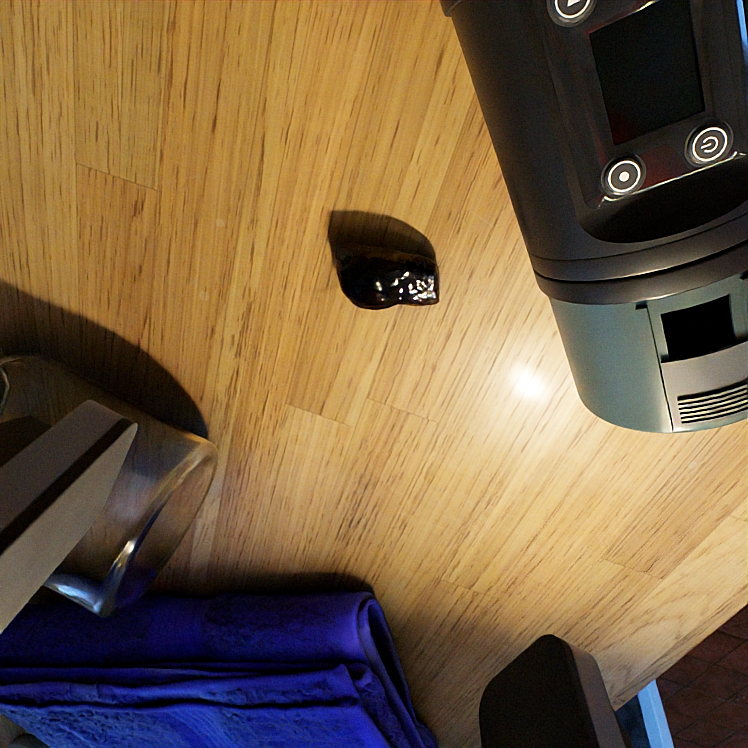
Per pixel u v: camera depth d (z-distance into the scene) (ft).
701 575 1.010
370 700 1.084
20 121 0.780
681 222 0.390
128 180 0.799
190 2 0.658
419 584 1.173
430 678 1.365
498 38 0.376
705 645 5.451
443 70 0.649
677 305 0.422
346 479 1.044
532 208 0.449
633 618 1.108
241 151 0.746
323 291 0.839
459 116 0.673
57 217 0.854
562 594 1.107
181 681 1.179
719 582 1.011
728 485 0.891
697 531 0.955
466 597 1.167
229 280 0.859
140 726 1.286
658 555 1.002
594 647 1.181
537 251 0.480
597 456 0.909
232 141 0.741
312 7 0.638
